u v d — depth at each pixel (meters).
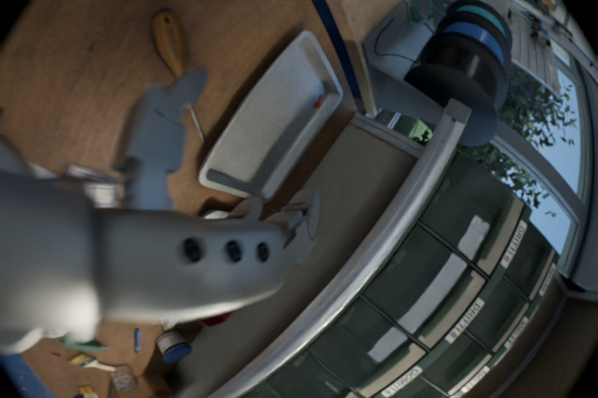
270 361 0.297
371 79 0.490
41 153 0.100
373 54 0.414
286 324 0.531
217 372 0.601
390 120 0.721
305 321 0.284
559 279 0.183
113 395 0.362
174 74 0.176
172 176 0.276
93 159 0.167
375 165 0.512
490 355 0.198
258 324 0.569
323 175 0.572
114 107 0.158
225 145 0.314
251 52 0.242
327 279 0.511
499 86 0.300
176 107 0.077
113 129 0.171
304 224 0.130
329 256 0.521
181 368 0.694
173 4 0.127
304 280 0.537
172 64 0.164
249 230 0.077
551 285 0.204
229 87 0.258
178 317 0.051
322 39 0.305
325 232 0.539
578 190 0.290
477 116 0.344
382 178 0.498
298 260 0.120
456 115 0.234
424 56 0.438
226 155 0.328
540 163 0.389
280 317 0.544
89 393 0.236
